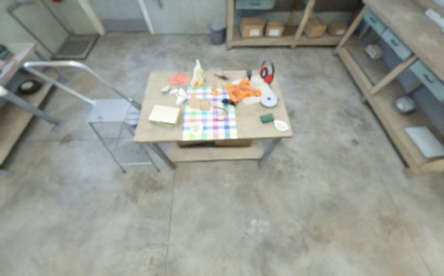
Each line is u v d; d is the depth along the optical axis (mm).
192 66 2826
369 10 2283
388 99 2292
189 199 1760
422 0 2171
